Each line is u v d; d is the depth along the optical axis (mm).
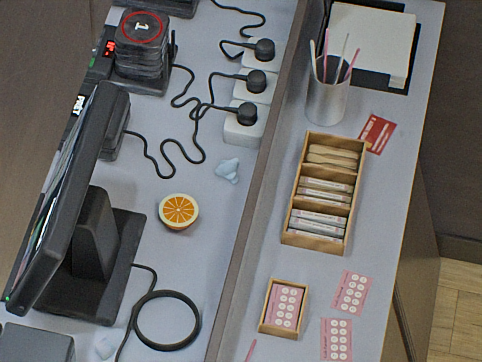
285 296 2380
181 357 2349
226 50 2722
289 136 2598
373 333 2359
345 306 2390
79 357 2358
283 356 2342
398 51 2651
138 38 2580
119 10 2793
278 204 2514
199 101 2645
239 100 2599
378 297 2397
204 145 2595
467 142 3128
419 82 2656
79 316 2383
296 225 2468
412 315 3167
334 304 2393
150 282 2435
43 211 2307
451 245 3473
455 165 3212
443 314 3437
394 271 2425
